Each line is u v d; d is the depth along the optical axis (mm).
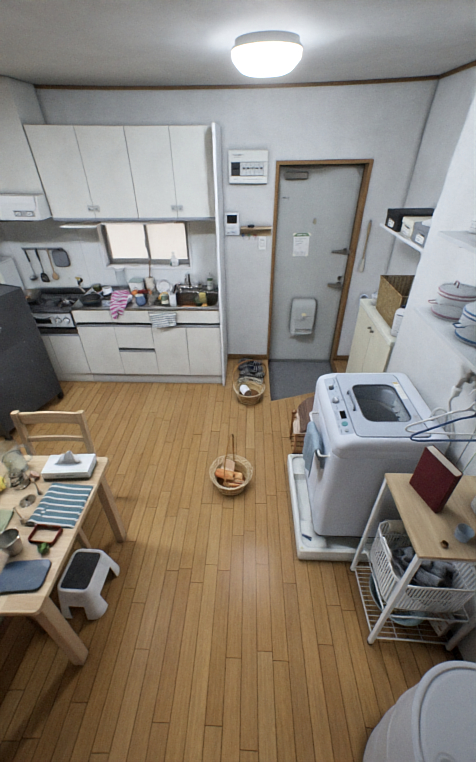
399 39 1511
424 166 2554
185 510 2264
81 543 1925
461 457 1567
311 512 2133
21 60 1832
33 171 2547
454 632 1632
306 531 2047
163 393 3329
